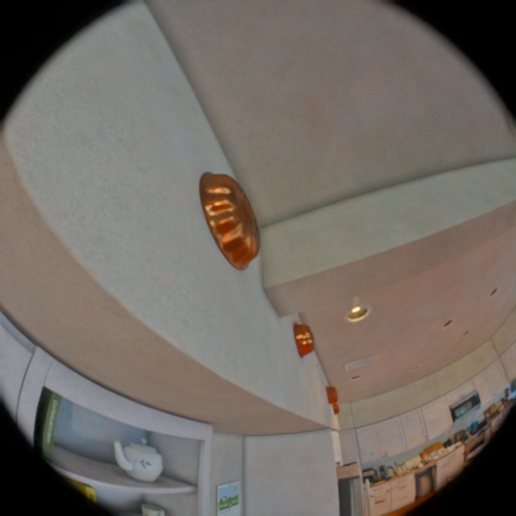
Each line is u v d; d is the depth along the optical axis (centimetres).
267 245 61.5
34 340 20.4
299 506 63.6
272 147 53.7
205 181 31.4
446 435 180.1
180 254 20.0
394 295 99.6
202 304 21.1
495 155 42.1
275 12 26.3
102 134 12.0
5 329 13.8
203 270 23.8
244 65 38.1
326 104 44.9
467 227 36.4
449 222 37.7
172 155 23.7
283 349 49.4
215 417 44.3
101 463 28.5
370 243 44.9
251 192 62.8
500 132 32.8
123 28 12.2
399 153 52.3
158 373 20.1
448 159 50.4
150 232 16.3
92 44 7.8
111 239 11.9
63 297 11.3
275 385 34.4
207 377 19.9
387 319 115.9
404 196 52.9
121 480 22.2
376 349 147.3
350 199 63.3
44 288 10.7
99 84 10.9
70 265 9.2
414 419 234.2
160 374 20.3
